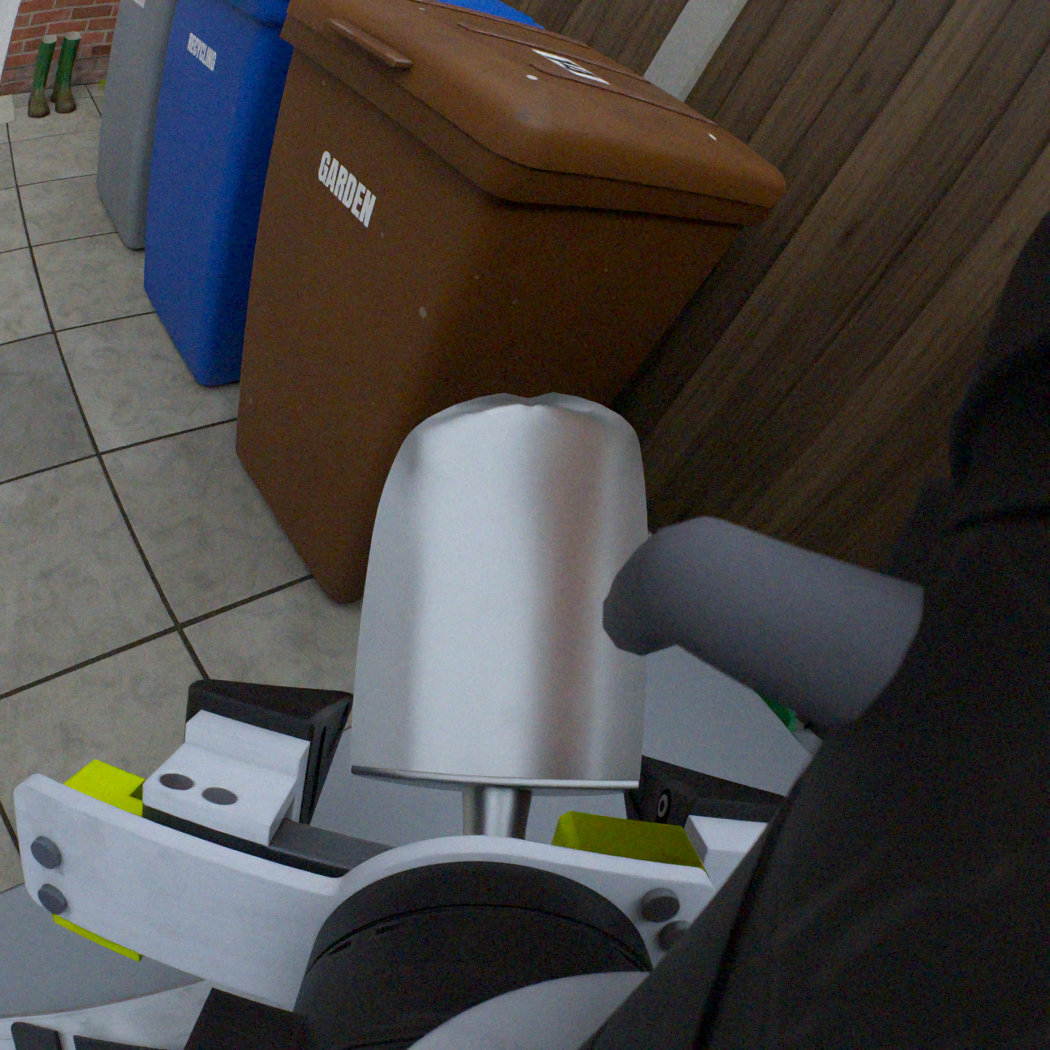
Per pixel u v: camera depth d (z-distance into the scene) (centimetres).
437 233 75.8
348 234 88.1
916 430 118.8
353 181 83.6
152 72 131.9
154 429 141.7
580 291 93.8
